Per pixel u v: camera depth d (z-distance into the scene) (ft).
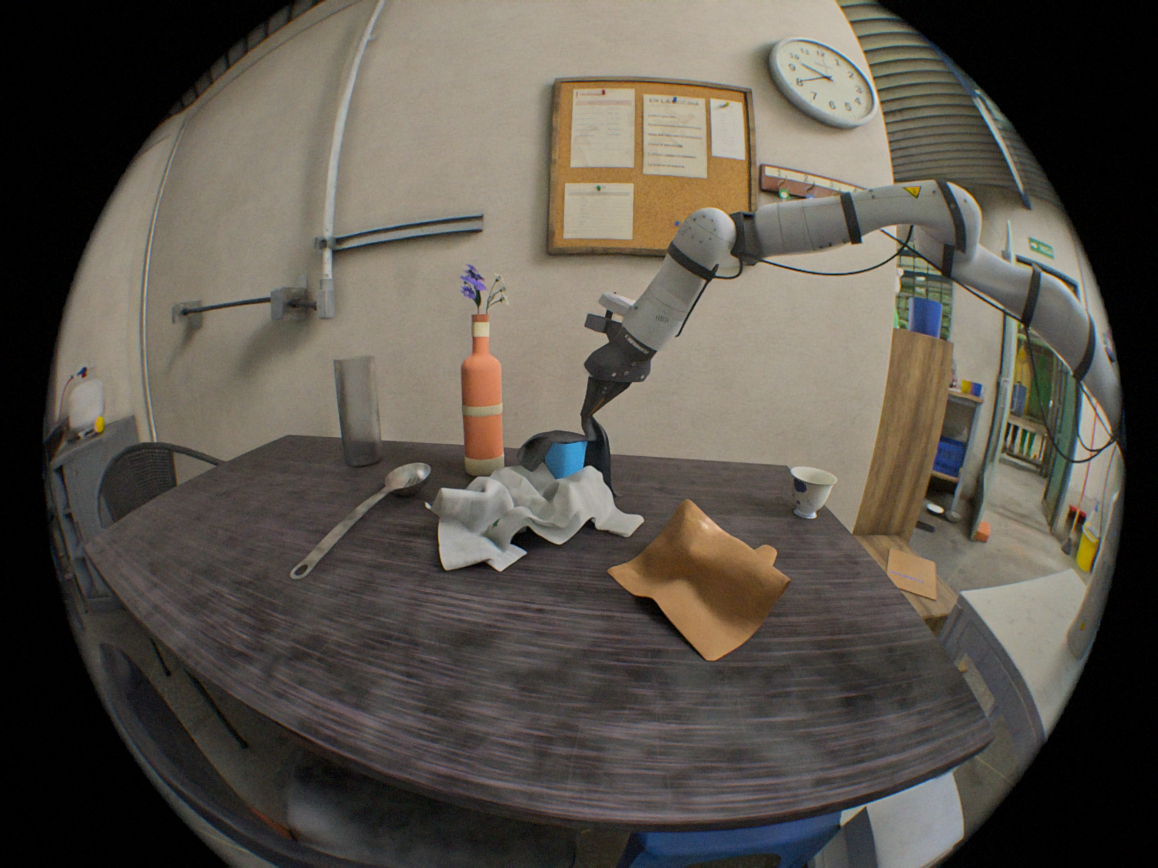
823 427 2.914
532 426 3.194
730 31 1.901
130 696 0.320
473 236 2.761
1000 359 6.421
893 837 1.111
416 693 0.950
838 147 2.166
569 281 2.807
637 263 2.711
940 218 0.889
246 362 3.322
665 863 1.143
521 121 2.419
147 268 3.031
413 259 2.857
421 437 3.339
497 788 0.709
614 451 3.182
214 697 2.528
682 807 0.666
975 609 1.051
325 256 2.757
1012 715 0.589
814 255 2.509
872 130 2.030
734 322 2.760
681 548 1.458
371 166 2.609
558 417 3.146
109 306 2.729
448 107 2.401
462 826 1.162
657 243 2.615
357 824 1.043
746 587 1.238
